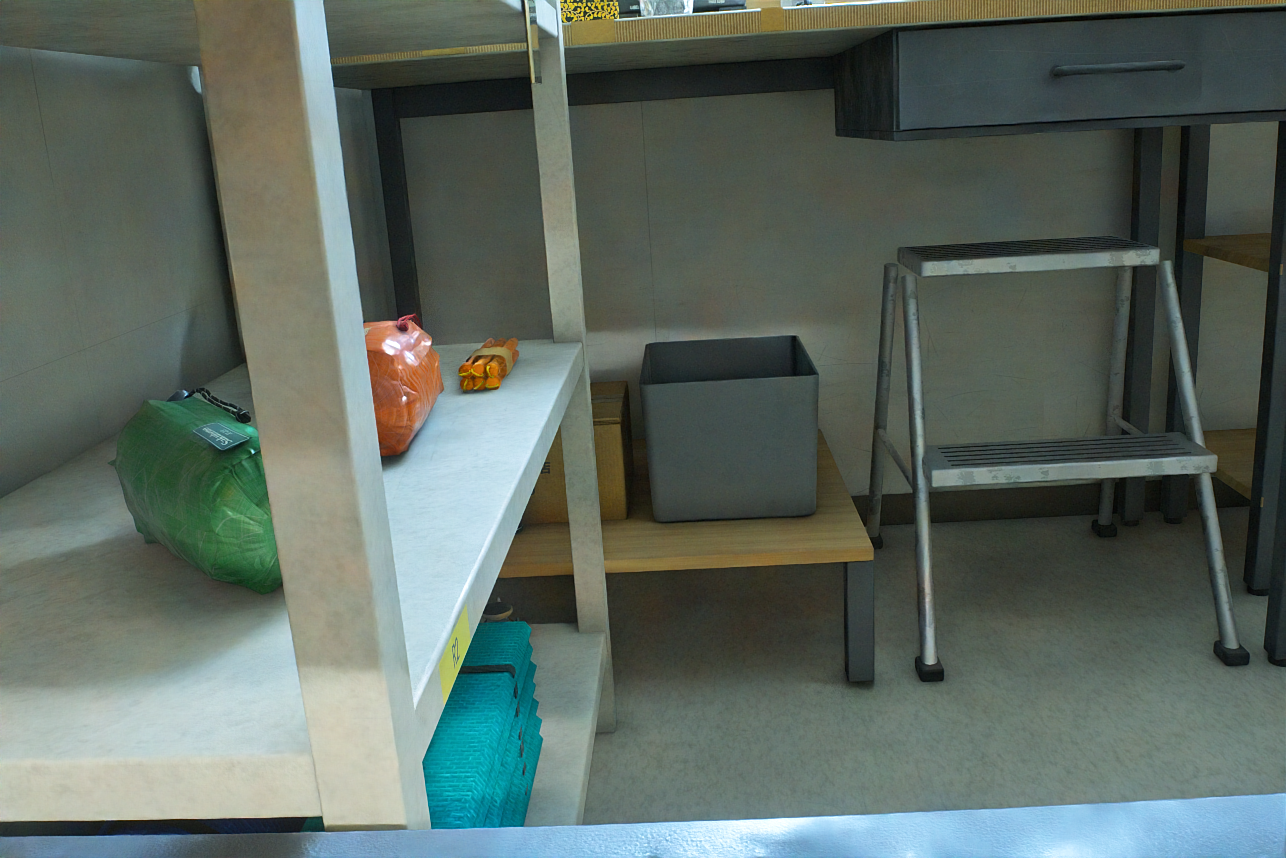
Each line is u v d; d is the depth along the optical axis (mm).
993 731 1345
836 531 1477
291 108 374
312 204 383
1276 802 369
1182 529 1923
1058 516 2025
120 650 549
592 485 1318
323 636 427
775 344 1764
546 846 376
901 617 1668
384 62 1255
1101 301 1920
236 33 368
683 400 1491
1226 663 1451
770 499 1529
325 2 758
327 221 391
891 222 1899
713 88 1787
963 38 1235
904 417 1989
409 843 383
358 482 411
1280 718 1321
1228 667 1450
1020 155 1861
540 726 1099
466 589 599
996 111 1254
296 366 398
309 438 405
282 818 887
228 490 571
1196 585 1700
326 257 389
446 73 1542
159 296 1122
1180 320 1548
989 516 2030
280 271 389
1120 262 1558
